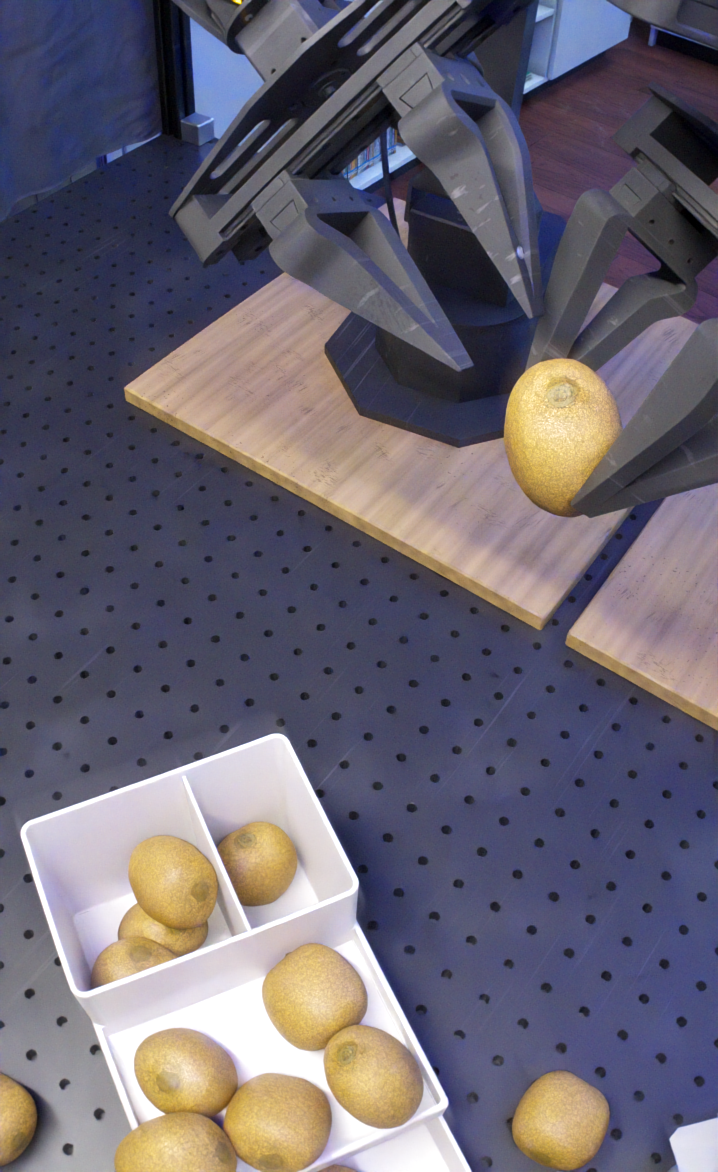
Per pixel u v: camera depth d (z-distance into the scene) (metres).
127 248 1.003
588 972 0.561
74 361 0.886
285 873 0.558
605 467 0.310
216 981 0.480
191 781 0.517
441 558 0.734
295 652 0.702
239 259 0.393
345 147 0.358
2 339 0.905
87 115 1.077
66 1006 0.536
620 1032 0.543
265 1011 0.490
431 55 0.307
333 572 0.743
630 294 0.351
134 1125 0.436
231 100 2.061
